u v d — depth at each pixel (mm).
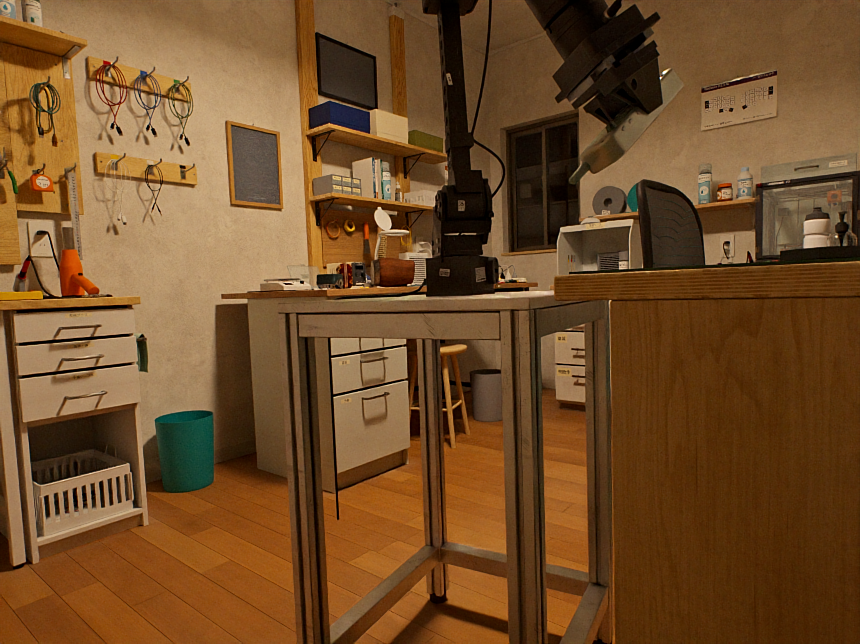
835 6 2674
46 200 1881
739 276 431
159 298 2207
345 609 1266
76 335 1597
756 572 442
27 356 1507
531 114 3762
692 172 3142
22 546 1521
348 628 969
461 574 1400
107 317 1660
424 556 1218
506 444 692
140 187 2144
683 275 458
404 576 1136
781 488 426
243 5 2470
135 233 2133
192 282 2311
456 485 2029
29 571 1500
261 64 2545
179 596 1347
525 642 709
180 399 2280
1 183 1785
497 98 3923
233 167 2435
